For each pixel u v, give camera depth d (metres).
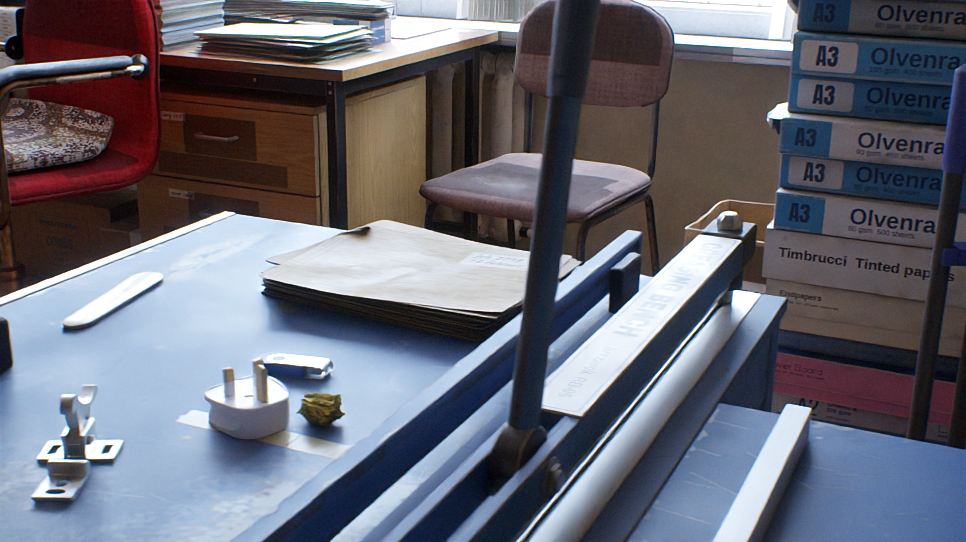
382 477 0.653
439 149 3.365
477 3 3.032
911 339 1.598
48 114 2.524
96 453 0.724
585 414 0.648
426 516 0.542
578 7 0.583
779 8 2.775
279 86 2.553
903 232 1.552
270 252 1.130
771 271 1.647
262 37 2.549
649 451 0.743
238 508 0.669
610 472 0.716
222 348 0.897
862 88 1.547
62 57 2.578
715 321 0.967
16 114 2.581
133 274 1.062
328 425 0.771
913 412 1.383
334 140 2.520
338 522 0.614
